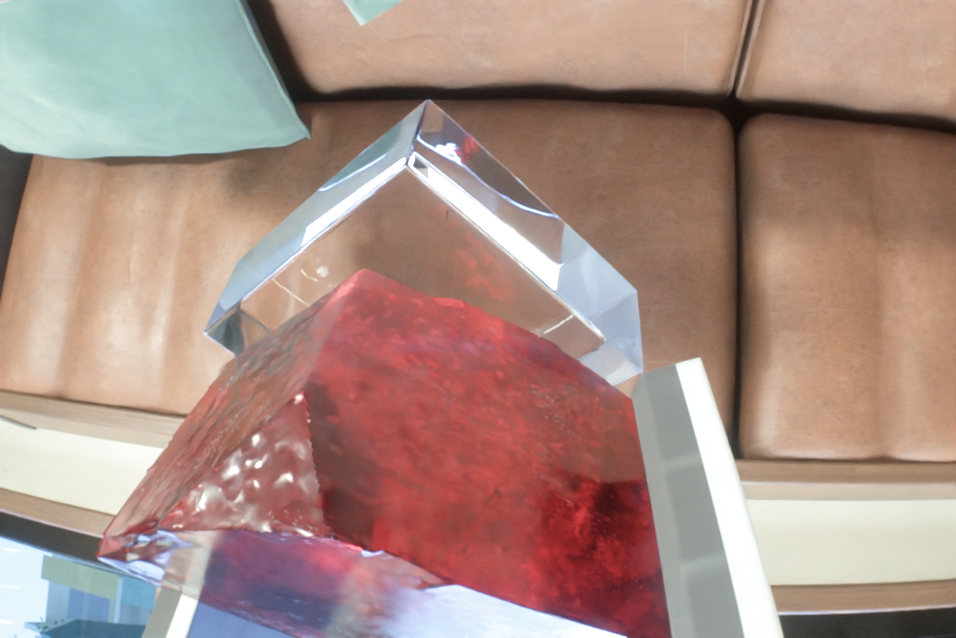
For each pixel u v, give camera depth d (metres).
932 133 0.621
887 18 0.520
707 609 0.058
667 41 0.609
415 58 0.668
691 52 0.619
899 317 0.595
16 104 0.547
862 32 0.545
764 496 0.668
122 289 0.692
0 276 0.758
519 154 0.663
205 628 0.078
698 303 0.621
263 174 0.696
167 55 0.511
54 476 0.814
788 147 0.638
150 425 0.672
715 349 0.616
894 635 0.720
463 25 0.616
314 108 0.718
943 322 0.578
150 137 0.615
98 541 0.881
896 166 0.620
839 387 0.586
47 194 0.740
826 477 0.578
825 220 0.615
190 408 0.668
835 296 0.601
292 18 0.626
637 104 0.675
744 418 0.622
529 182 0.656
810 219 0.618
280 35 0.648
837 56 0.583
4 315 0.724
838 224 0.613
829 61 0.592
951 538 0.660
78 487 0.805
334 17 0.621
